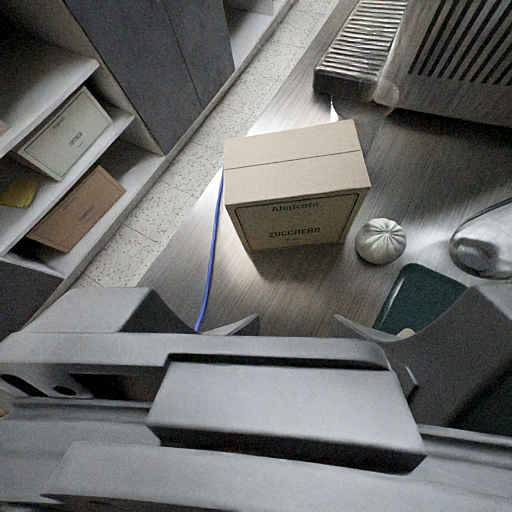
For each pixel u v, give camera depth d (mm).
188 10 1300
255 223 300
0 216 1161
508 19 301
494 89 353
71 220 1330
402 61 373
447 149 404
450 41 334
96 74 1174
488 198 365
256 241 350
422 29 337
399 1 485
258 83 1874
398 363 60
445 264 340
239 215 280
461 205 367
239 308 359
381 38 456
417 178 393
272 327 343
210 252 391
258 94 1832
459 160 394
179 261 402
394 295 331
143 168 1567
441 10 317
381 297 336
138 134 1487
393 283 341
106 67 1105
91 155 1231
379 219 343
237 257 389
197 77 1513
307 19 2048
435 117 430
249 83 1889
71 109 1122
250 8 1974
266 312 352
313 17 2045
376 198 391
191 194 1585
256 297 362
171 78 1366
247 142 286
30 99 1036
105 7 1012
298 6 2124
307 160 265
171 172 1679
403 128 432
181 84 1436
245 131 1717
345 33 476
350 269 356
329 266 363
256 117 1750
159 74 1298
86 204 1352
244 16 1987
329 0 2084
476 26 315
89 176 1292
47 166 1127
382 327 320
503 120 377
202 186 1595
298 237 344
